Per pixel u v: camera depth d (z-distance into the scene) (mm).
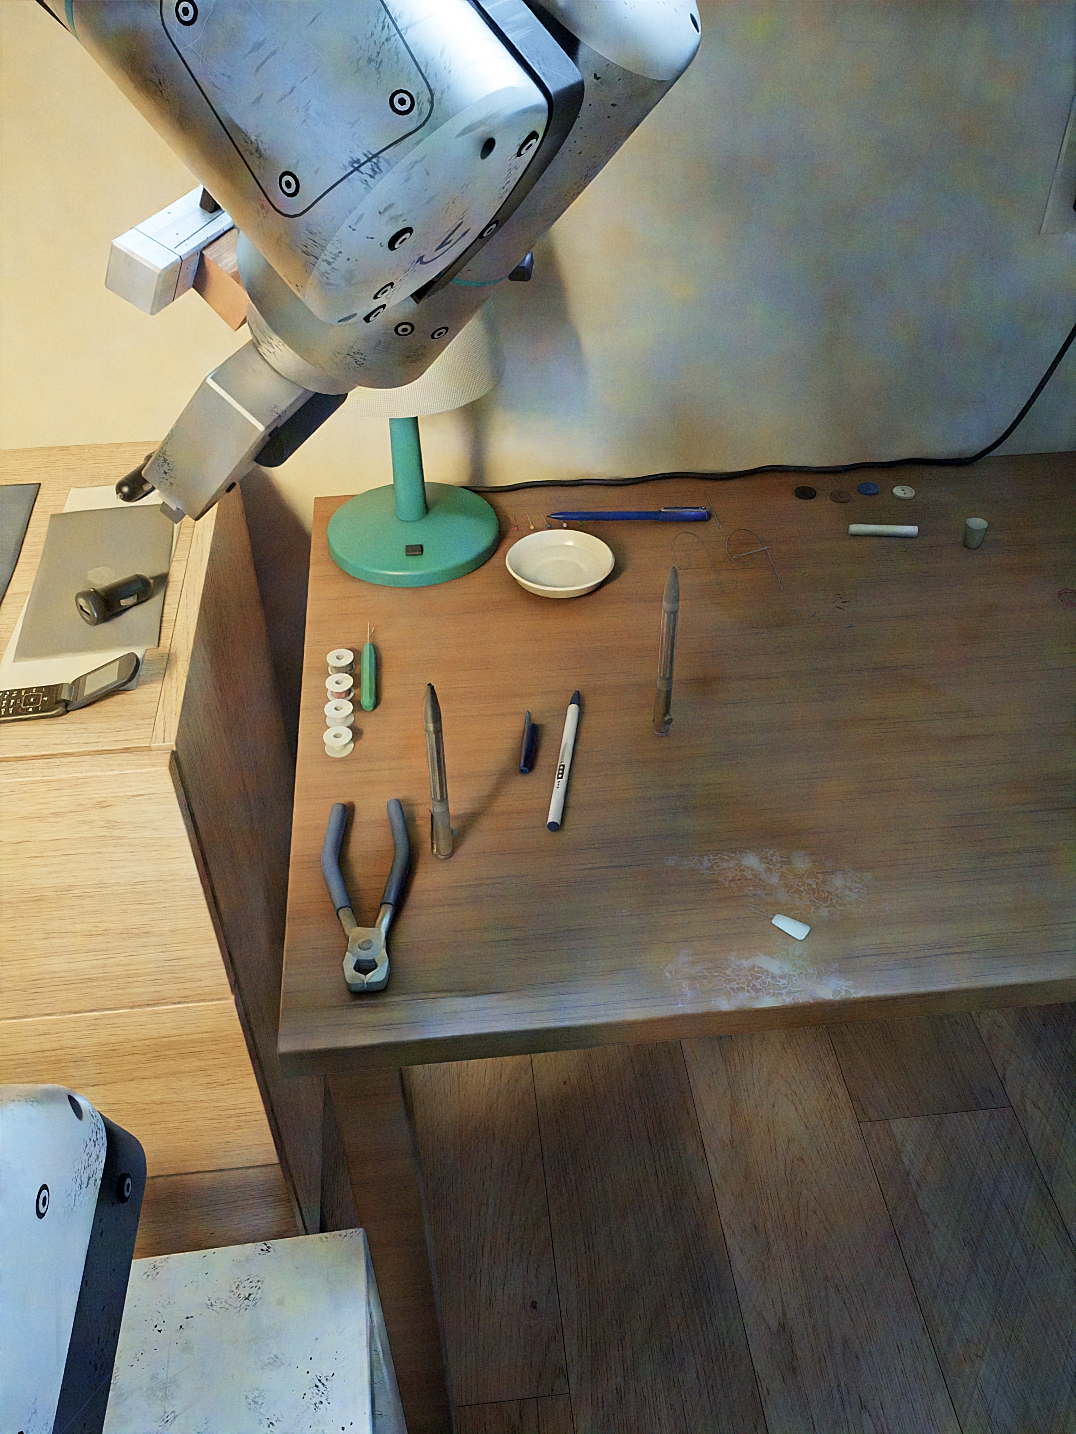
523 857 791
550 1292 1322
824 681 925
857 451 1224
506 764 857
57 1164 334
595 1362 1267
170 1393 665
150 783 794
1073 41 997
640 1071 1528
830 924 748
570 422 1169
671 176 1031
